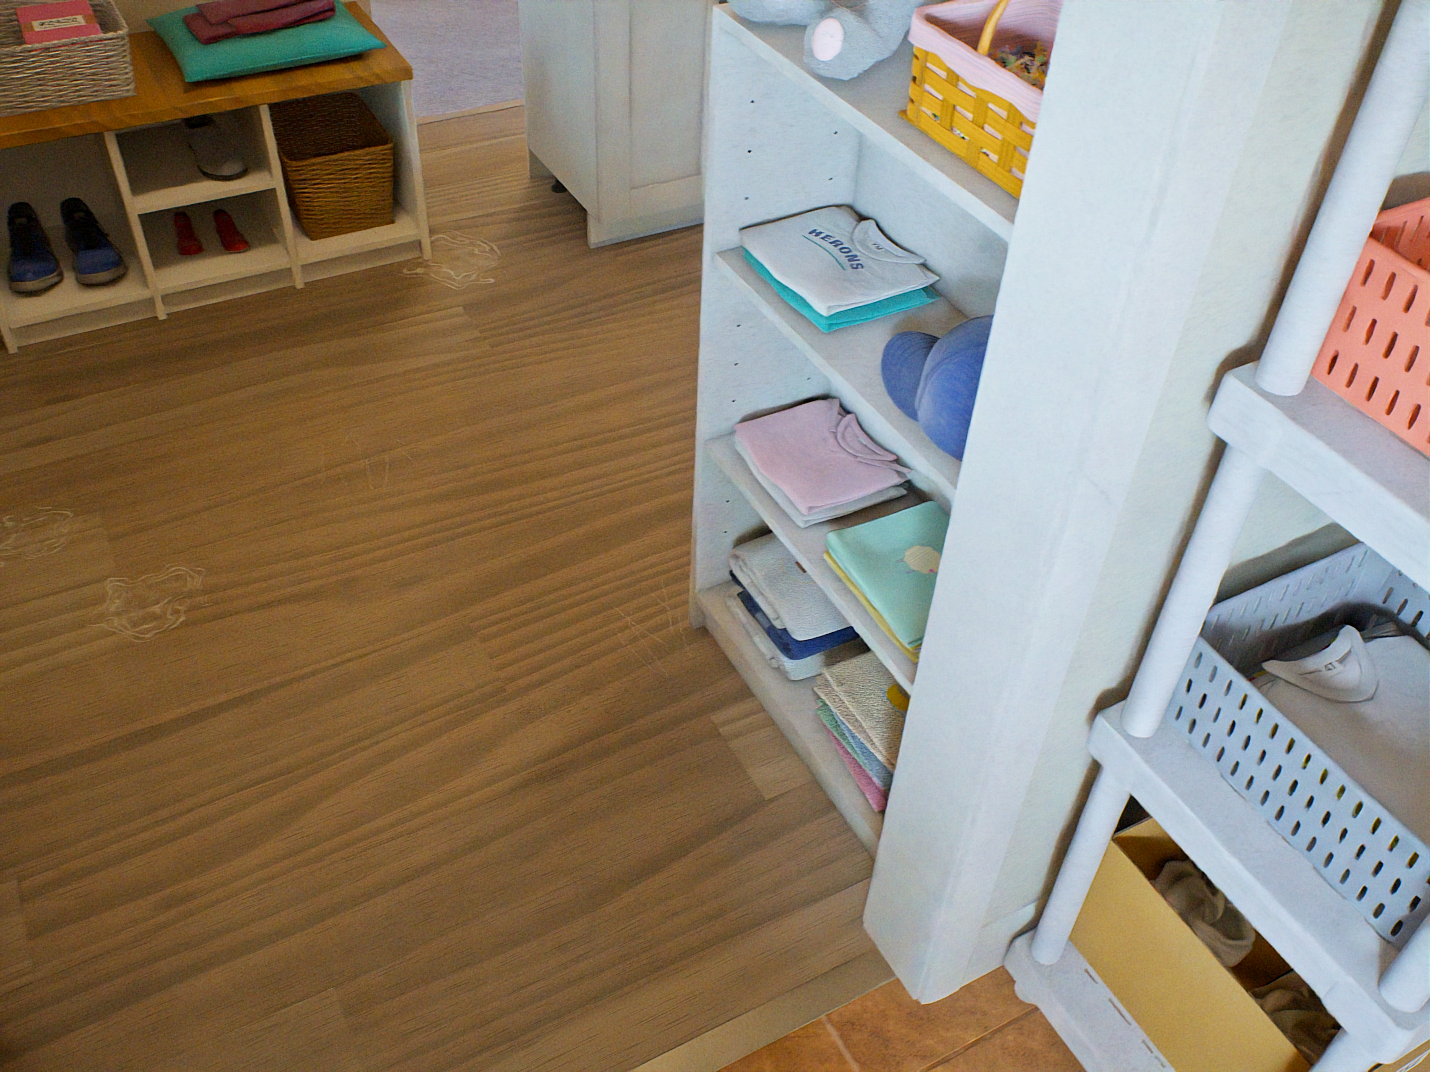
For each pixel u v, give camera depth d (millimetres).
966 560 1262
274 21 2600
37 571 2199
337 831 1843
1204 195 917
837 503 1760
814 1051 1633
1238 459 1080
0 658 2054
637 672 2085
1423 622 1365
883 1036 1651
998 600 1234
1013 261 1065
